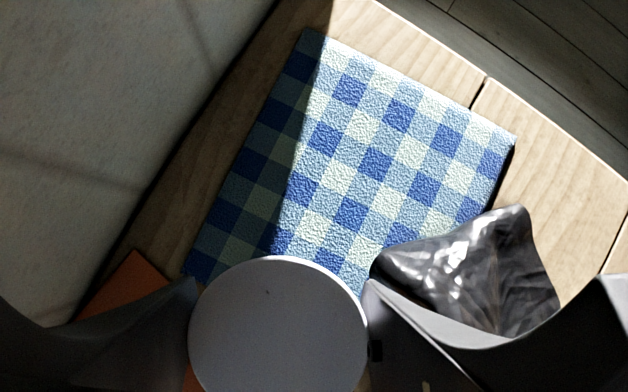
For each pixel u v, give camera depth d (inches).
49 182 8.11
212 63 13.04
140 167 12.54
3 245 7.55
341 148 14.55
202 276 14.02
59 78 6.58
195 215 14.22
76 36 6.36
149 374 4.01
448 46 47.94
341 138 14.56
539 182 15.07
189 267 14.01
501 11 48.64
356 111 14.62
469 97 15.03
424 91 14.80
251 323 5.37
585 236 15.11
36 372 2.14
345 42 14.83
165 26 8.94
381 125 14.65
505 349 2.49
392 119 14.68
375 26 14.93
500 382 2.52
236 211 14.19
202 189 14.28
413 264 12.43
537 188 15.05
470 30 48.23
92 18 6.46
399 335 4.39
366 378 14.34
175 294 4.88
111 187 11.32
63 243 10.27
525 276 14.03
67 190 9.03
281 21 14.72
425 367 3.66
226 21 11.98
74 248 11.11
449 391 3.15
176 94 11.87
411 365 4.01
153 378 4.14
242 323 5.36
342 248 14.40
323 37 14.65
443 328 3.87
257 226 14.22
